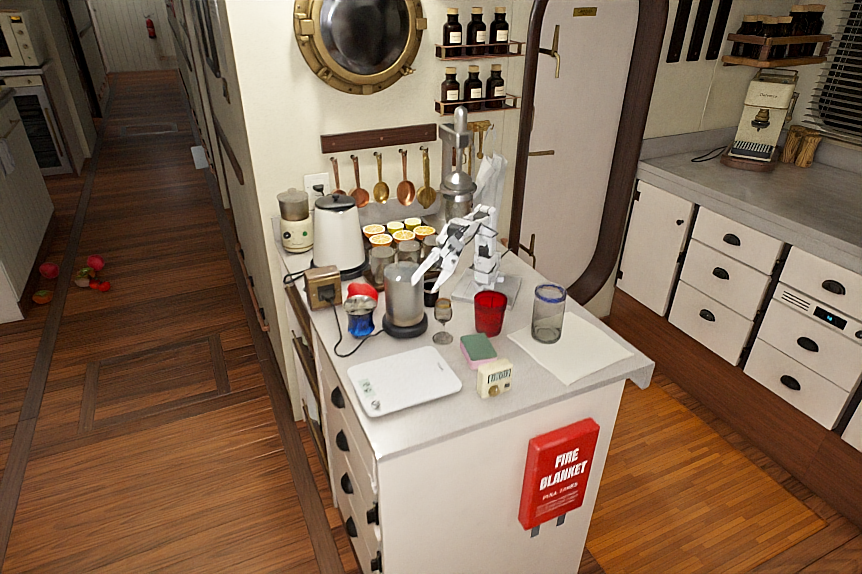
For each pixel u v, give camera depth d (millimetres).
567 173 2368
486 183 2028
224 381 2462
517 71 1920
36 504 1893
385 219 1960
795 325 1862
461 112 1680
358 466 1283
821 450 1899
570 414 1247
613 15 2094
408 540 1212
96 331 2792
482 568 1411
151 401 2345
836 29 2222
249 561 1717
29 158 3591
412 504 1156
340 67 1610
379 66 1656
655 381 2485
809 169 2262
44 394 2379
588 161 2386
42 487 1955
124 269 3366
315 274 1414
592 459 1308
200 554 1739
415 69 1703
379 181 1852
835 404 1792
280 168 1729
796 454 1990
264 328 2452
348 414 1261
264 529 1815
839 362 1752
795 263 1817
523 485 1289
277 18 1527
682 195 2178
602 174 2457
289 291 1818
